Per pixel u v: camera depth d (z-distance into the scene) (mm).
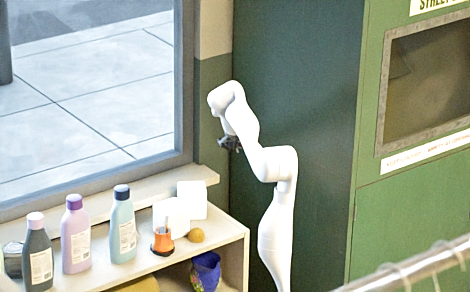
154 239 3669
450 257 1402
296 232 3840
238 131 3250
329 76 3499
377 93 3468
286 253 3198
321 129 3594
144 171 3884
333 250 3704
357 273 3728
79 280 3458
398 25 3412
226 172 4066
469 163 3870
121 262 3538
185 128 3923
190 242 3657
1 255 3305
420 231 3847
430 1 3457
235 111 3282
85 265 3498
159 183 3860
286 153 3136
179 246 3635
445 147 3760
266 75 3751
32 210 3667
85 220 3440
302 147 3695
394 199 3703
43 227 3329
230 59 3884
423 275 1381
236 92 3331
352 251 3672
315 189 3697
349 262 3683
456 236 3979
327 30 3452
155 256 3582
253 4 3710
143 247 3626
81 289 3417
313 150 3654
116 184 3832
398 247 3808
